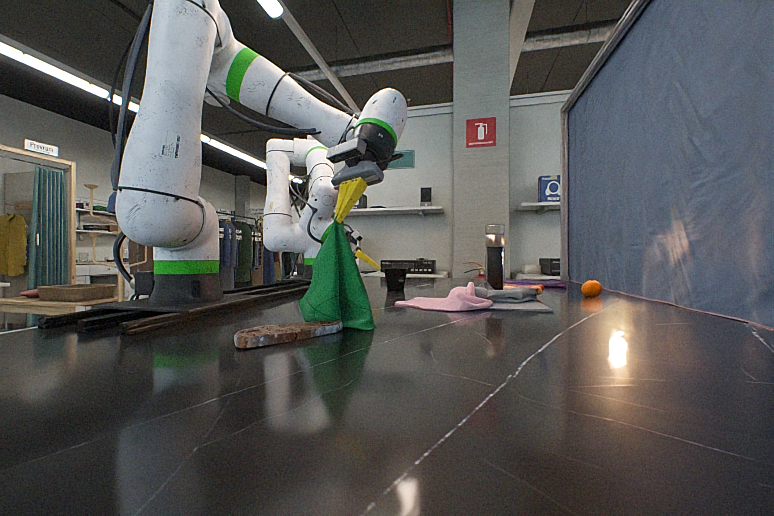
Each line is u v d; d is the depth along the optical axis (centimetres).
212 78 78.3
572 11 340.4
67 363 40.8
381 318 70.1
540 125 248.9
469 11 234.4
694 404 29.7
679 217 86.2
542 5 332.3
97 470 20.5
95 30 369.3
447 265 265.6
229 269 446.4
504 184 228.7
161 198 57.0
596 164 140.1
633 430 25.3
